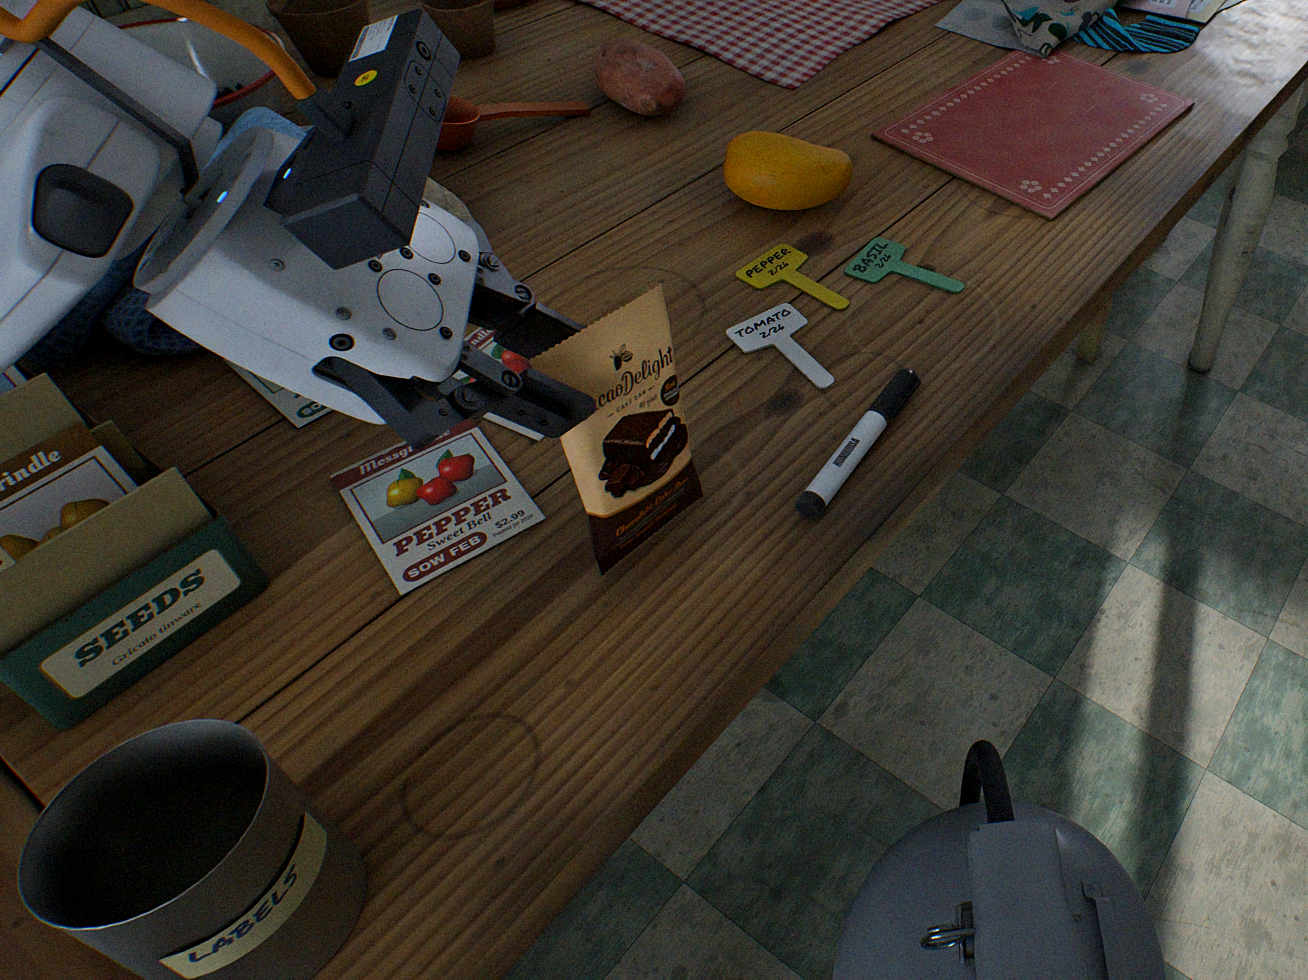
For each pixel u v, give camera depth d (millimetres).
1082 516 1570
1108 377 1818
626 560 587
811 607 582
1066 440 1690
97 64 330
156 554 495
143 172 331
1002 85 1068
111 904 388
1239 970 1105
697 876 1128
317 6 972
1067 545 1525
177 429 629
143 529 484
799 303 777
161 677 509
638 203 857
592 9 1127
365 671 522
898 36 1146
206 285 357
